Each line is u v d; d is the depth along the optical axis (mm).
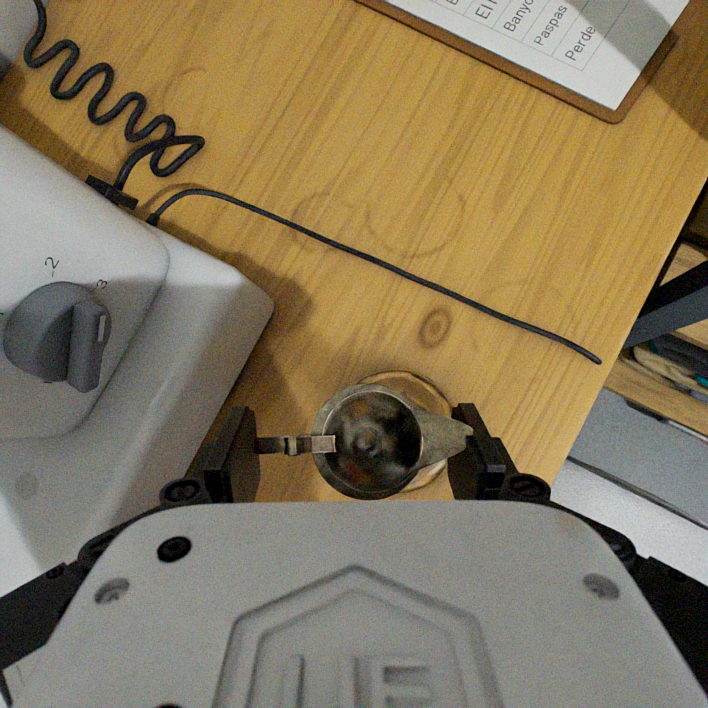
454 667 67
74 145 392
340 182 352
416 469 149
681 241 540
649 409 900
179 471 315
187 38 389
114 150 386
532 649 69
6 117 406
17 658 92
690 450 976
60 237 190
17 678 89
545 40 337
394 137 350
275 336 344
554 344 314
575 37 334
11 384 203
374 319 335
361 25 367
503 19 344
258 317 313
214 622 74
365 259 339
